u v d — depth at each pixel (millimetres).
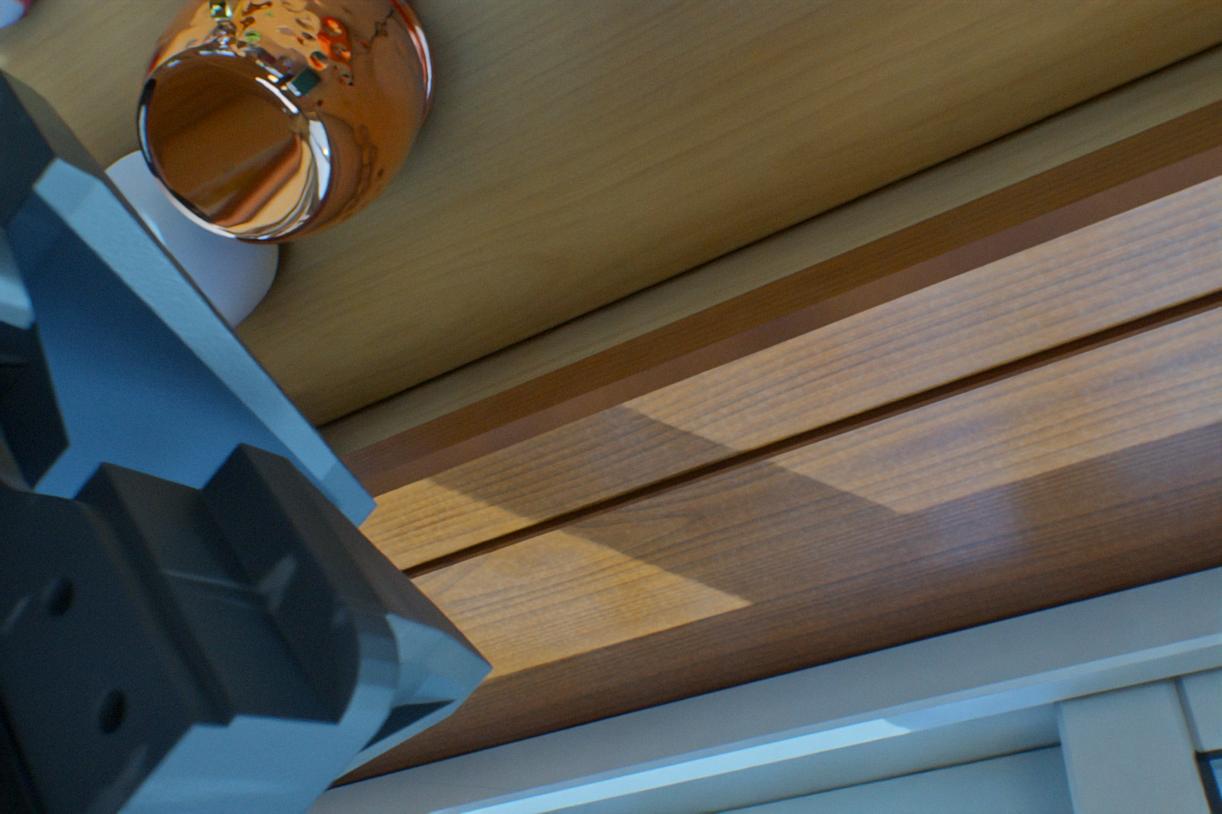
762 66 432
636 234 481
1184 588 342
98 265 147
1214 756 314
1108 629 345
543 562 391
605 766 409
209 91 372
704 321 350
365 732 95
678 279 493
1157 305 300
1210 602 334
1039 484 338
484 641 419
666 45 434
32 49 480
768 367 331
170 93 374
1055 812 354
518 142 466
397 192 489
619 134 457
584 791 412
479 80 454
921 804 380
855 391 331
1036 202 303
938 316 313
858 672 382
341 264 514
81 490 99
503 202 483
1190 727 324
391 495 385
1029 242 297
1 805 92
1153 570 349
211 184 391
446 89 459
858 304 317
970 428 331
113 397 159
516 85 453
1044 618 360
